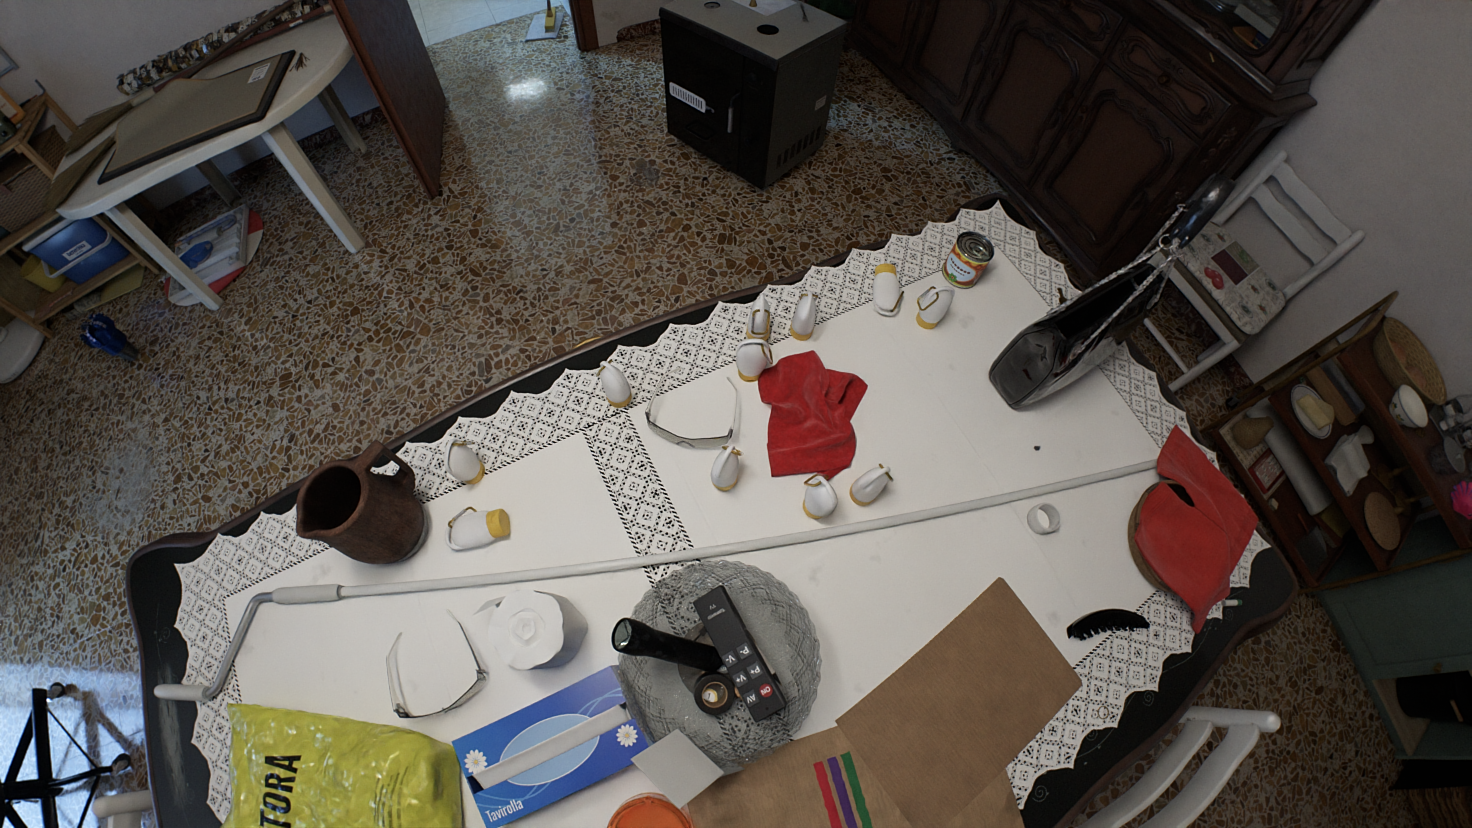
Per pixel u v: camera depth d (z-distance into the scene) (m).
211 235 2.025
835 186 2.225
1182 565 0.734
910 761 0.650
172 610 0.686
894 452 0.849
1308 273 1.367
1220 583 0.701
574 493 0.807
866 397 0.890
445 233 2.074
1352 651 1.356
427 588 0.721
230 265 1.951
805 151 2.207
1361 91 1.051
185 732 0.607
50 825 0.927
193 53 1.517
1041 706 0.678
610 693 0.625
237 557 0.734
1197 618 0.694
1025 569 0.768
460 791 0.617
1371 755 1.202
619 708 0.621
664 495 0.810
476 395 0.873
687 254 2.035
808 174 2.252
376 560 0.679
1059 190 1.920
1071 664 0.704
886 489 0.822
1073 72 1.613
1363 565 1.326
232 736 0.589
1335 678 1.338
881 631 0.729
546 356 1.828
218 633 0.679
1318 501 1.386
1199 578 0.712
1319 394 1.358
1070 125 1.734
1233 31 1.205
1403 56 0.897
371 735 0.610
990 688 0.692
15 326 1.730
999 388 0.878
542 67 2.607
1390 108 0.993
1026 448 0.856
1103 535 0.791
